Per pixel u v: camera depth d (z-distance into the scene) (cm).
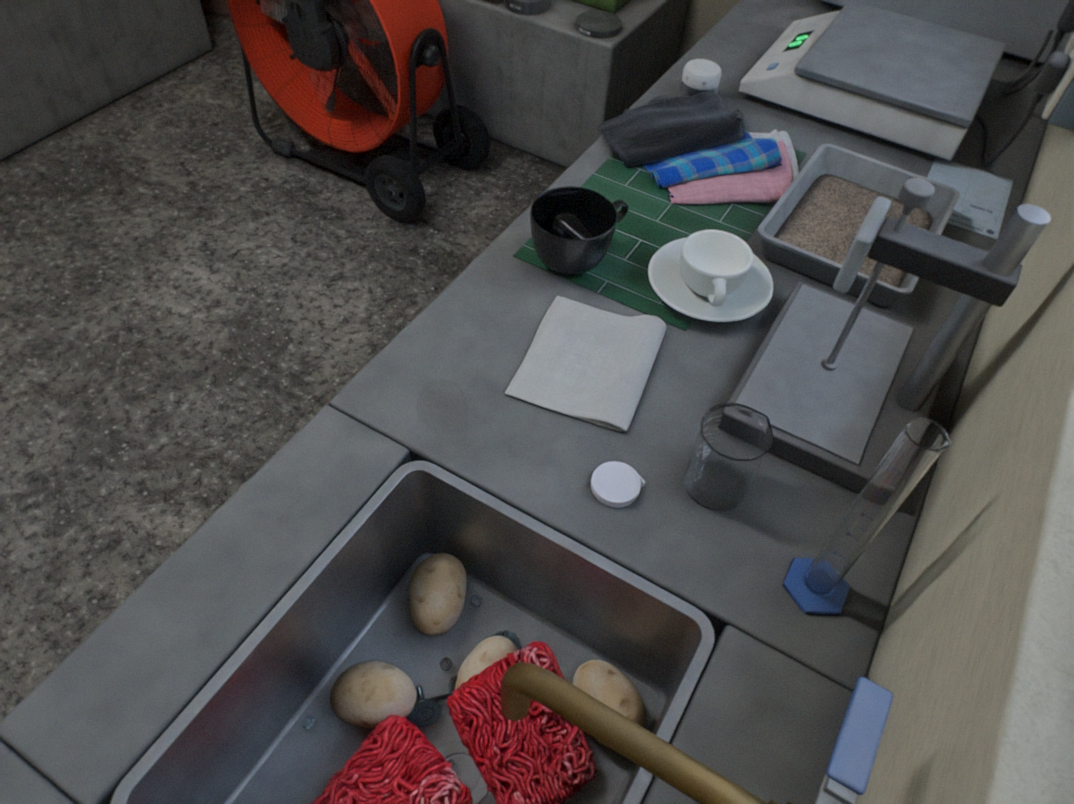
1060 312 66.9
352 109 262.5
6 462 181.5
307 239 236.7
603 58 231.2
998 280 71.2
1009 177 122.4
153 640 69.6
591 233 99.9
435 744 82.9
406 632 90.6
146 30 277.6
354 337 211.8
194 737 67.3
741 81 131.4
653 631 79.6
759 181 114.9
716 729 67.0
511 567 87.6
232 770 76.8
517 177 261.8
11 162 254.2
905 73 123.8
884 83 121.5
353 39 232.4
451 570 89.3
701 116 121.1
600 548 77.6
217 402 195.5
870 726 43.5
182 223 238.8
